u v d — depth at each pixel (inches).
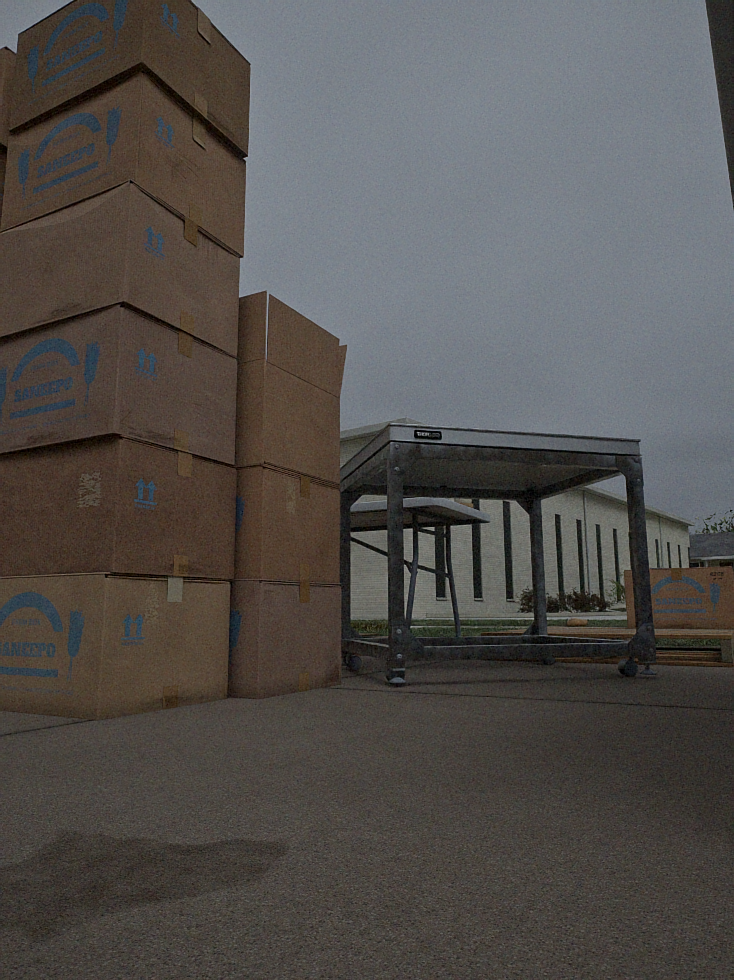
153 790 34.36
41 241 68.96
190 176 71.68
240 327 78.40
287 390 79.35
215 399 72.35
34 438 65.75
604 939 18.56
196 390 69.96
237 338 76.43
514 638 113.93
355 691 76.22
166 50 69.24
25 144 73.97
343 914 20.18
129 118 66.53
